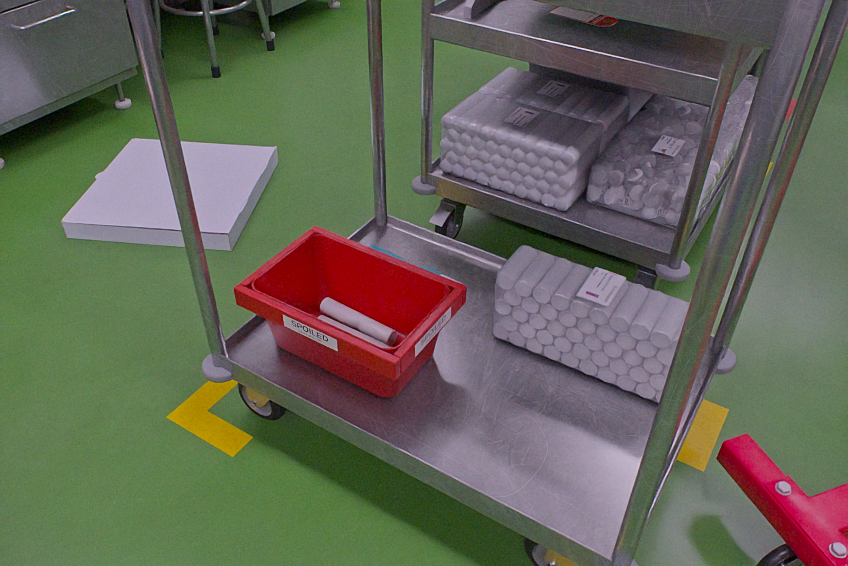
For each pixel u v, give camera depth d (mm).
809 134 2156
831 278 1639
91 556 1113
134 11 838
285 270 1208
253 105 2278
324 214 1821
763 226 1053
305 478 1224
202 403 1347
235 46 2638
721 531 1152
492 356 1209
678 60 1283
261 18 2534
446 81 2421
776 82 509
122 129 2154
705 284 625
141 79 2419
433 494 1201
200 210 1742
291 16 2872
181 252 1698
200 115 2225
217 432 1296
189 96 2324
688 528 1156
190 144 1991
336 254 1248
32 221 1791
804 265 1675
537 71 1786
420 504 1187
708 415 1332
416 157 2039
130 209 1744
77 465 1241
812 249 1722
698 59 1287
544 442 1074
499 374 1178
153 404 1345
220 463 1246
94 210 1741
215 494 1199
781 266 1672
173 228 1686
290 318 1094
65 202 1856
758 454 1109
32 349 1452
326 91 2357
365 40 2688
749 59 1268
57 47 1946
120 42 2103
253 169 1887
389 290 1217
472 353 1214
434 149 2074
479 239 1744
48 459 1250
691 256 1698
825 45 889
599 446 1069
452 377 1173
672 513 1176
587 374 1175
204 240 1693
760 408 1346
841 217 1825
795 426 1314
